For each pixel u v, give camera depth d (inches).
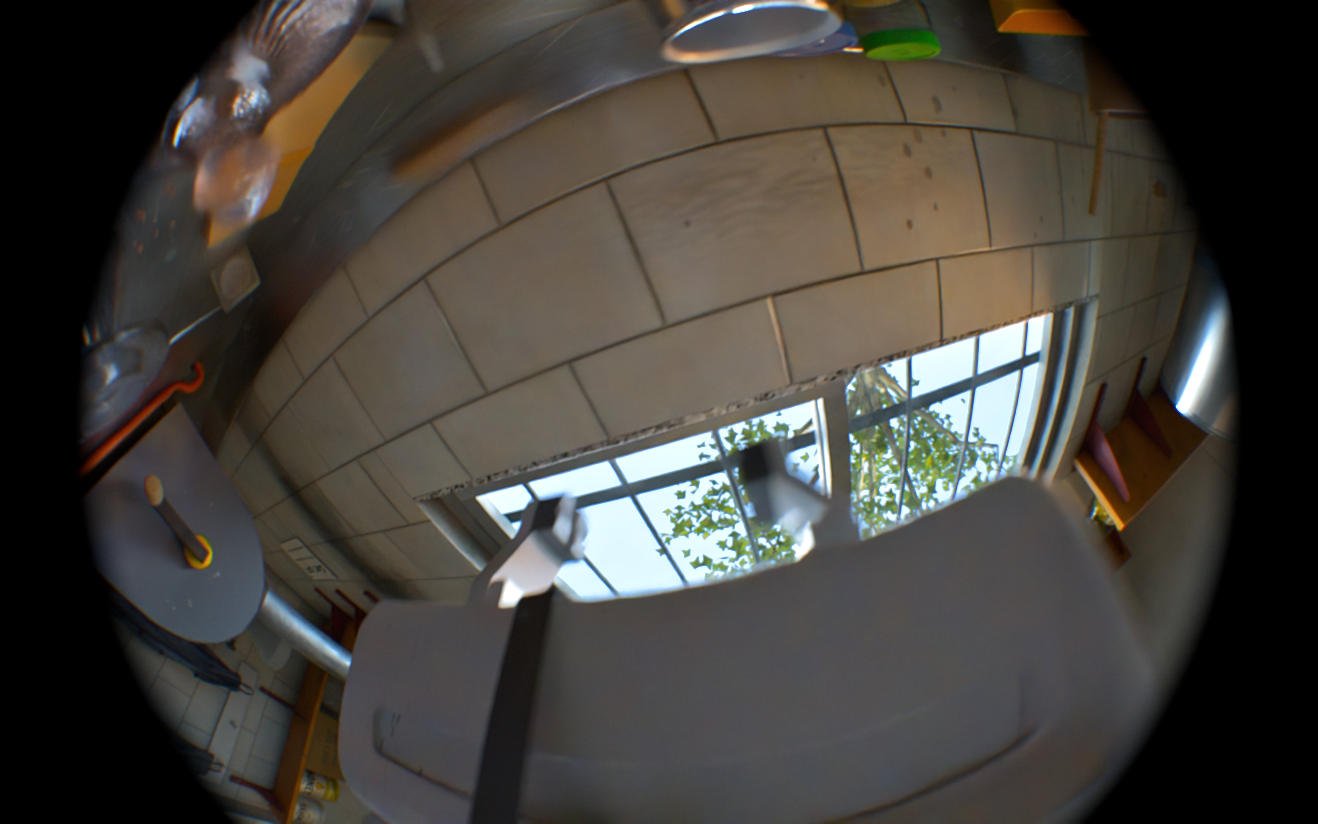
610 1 5.99
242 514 10.93
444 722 2.18
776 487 3.81
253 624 12.27
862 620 2.03
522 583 4.26
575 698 2.25
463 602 27.32
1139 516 17.76
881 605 2.04
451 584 25.63
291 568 31.24
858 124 9.13
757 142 10.09
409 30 3.48
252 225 5.81
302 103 2.92
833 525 3.03
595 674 2.39
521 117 8.96
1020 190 8.75
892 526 2.50
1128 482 12.19
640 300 13.65
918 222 11.07
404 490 19.57
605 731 1.99
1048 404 19.10
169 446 6.29
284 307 11.73
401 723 2.25
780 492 3.79
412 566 24.72
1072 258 9.77
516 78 7.95
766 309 13.76
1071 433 17.21
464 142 9.22
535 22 6.00
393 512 20.88
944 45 5.31
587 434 17.06
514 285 13.16
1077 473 20.29
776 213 11.62
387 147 8.62
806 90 8.58
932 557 2.10
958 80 6.47
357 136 6.91
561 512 4.71
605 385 15.67
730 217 11.81
